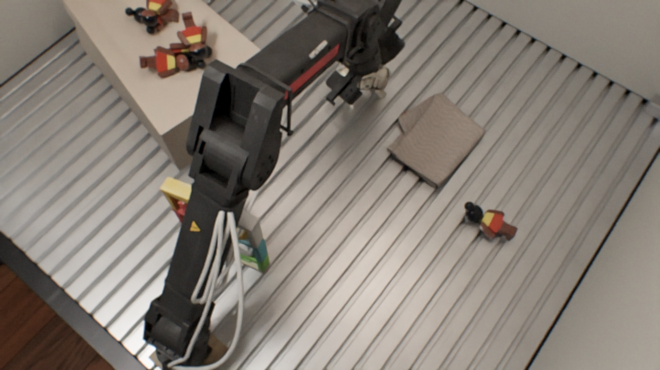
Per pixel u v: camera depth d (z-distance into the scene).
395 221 0.904
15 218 0.906
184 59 0.899
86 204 0.917
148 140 0.972
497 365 0.804
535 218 0.907
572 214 0.923
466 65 1.050
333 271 0.867
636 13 0.901
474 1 1.104
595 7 0.941
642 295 0.563
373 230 0.897
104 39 0.935
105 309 0.840
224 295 0.850
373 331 0.826
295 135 0.977
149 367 0.803
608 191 0.942
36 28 1.017
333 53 0.654
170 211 0.925
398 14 1.101
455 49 1.062
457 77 1.048
